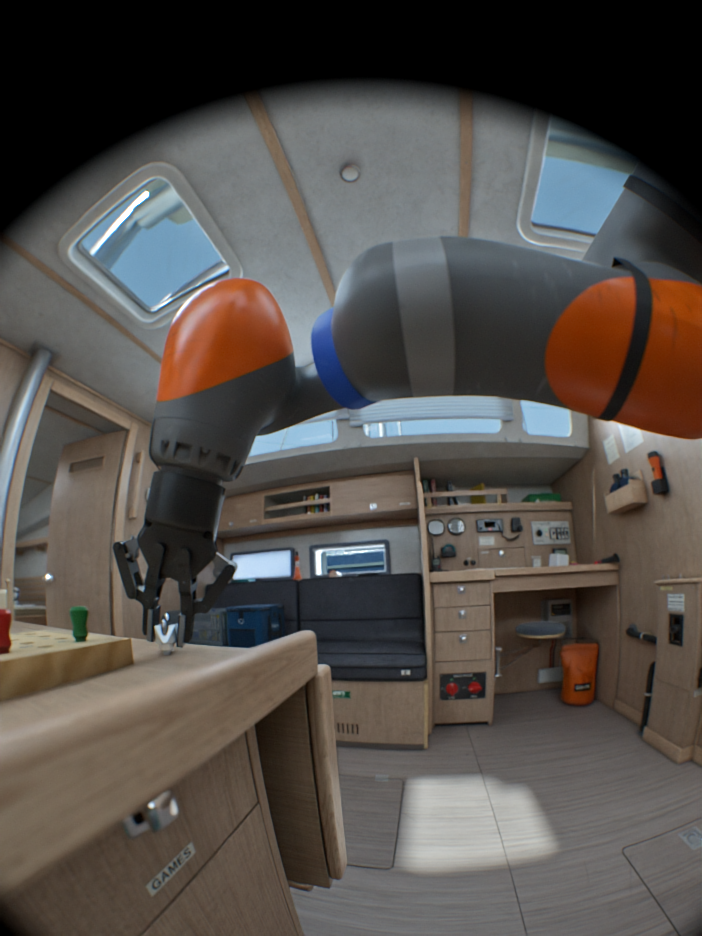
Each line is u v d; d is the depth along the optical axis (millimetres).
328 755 284
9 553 690
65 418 1061
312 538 2211
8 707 77
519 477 1883
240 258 592
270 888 205
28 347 546
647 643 989
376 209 463
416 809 792
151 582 231
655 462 821
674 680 725
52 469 1523
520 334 123
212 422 197
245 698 153
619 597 1227
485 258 102
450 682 1400
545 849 506
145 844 103
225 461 227
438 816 744
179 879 113
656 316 71
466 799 809
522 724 1295
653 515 923
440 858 564
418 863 556
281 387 235
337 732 1284
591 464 1375
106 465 1283
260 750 295
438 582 1418
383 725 1243
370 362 169
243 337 177
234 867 168
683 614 709
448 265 110
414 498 1790
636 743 837
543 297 100
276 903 205
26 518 1764
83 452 1250
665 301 64
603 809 572
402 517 2008
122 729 73
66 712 59
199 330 162
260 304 173
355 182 367
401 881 498
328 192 396
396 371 172
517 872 458
